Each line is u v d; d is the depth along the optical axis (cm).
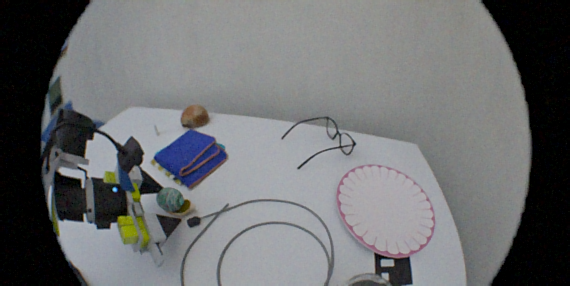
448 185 40.8
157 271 16.9
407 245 20.5
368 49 44.2
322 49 48.0
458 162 37.4
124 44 56.6
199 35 51.8
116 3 38.3
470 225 25.7
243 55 54.4
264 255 22.0
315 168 37.4
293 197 30.9
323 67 51.5
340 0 37.2
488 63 19.7
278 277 19.4
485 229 19.0
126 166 14.7
